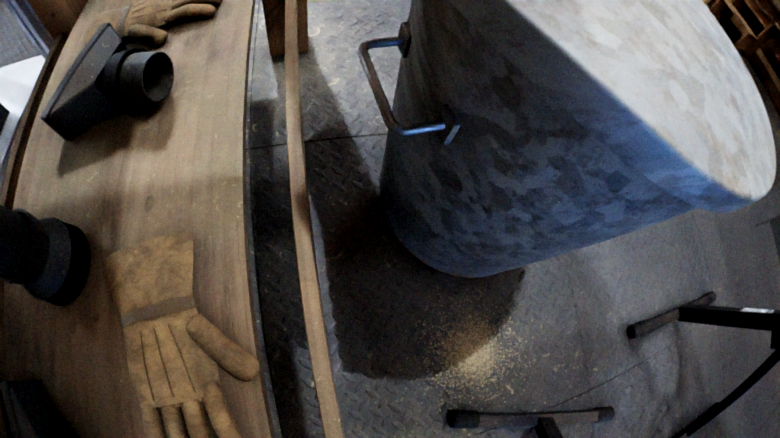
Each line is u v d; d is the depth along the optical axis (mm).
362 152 669
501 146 237
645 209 208
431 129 266
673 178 146
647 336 642
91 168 327
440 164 326
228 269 323
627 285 673
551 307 629
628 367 612
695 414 595
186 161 350
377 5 819
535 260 426
